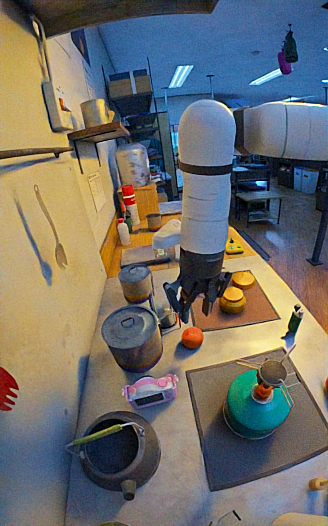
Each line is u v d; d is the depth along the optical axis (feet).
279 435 0.862
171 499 0.701
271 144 0.644
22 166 0.972
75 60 1.985
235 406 0.887
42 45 1.058
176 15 3.504
